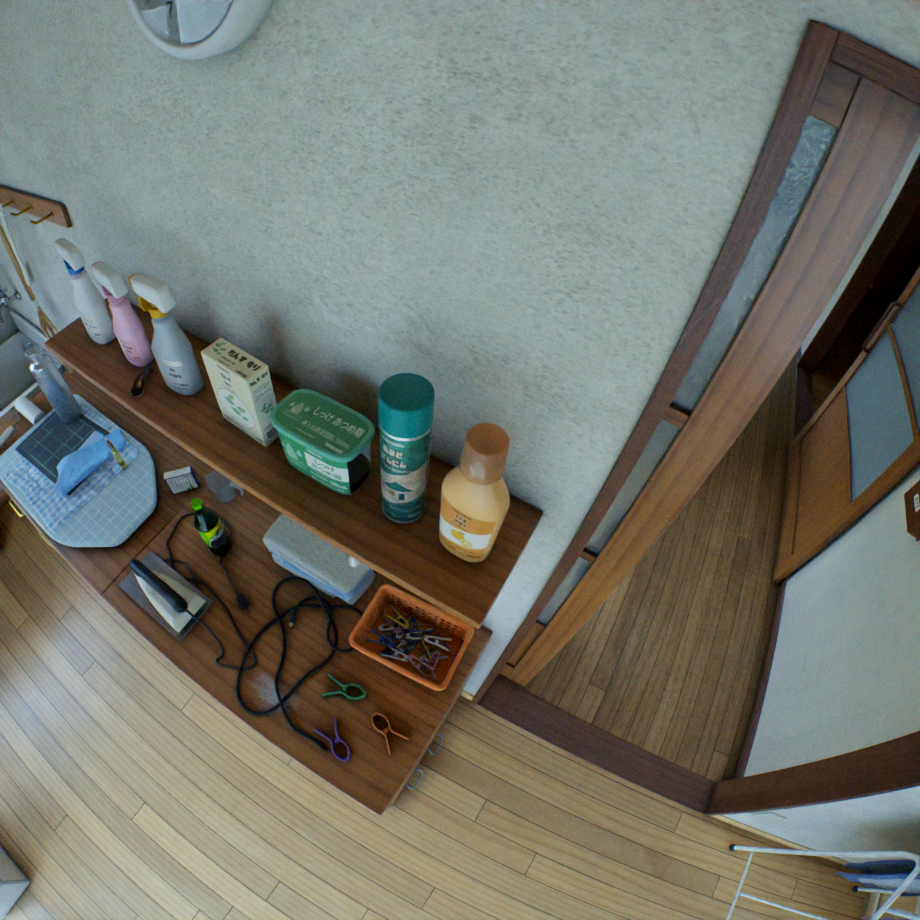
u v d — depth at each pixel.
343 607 1.199
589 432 0.610
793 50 0.241
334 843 1.417
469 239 0.509
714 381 0.613
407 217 0.527
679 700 1.791
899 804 0.813
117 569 1.198
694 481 0.744
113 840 1.294
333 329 0.728
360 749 1.001
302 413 0.714
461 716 1.733
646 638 1.954
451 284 0.564
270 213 0.624
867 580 1.427
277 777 1.537
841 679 1.304
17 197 0.972
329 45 0.413
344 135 0.486
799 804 1.060
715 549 2.237
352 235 0.584
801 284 0.467
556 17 0.311
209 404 0.849
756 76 0.270
